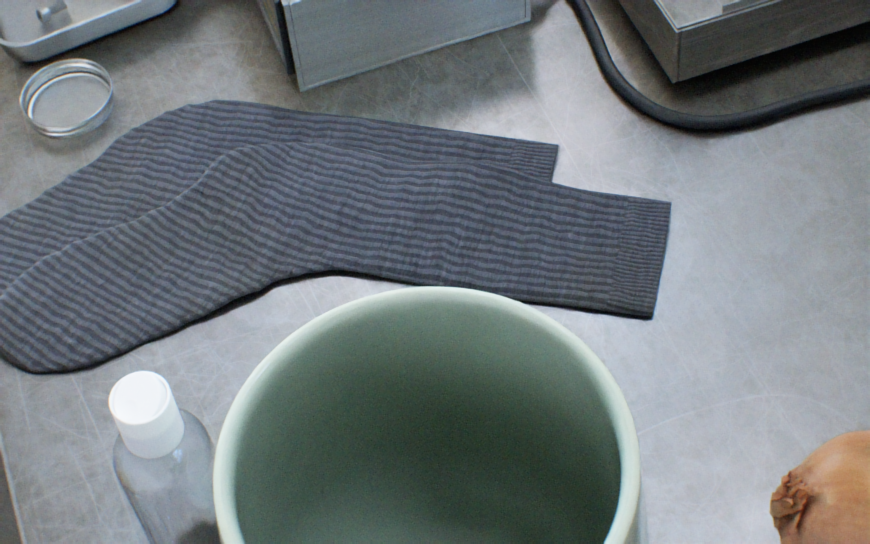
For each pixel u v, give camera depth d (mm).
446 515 613
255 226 720
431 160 744
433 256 706
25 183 757
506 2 787
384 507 609
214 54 804
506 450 589
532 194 721
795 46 784
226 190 725
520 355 517
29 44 787
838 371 665
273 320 698
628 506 451
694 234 714
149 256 717
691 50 747
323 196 729
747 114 749
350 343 512
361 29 765
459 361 536
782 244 708
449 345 527
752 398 659
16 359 688
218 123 767
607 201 723
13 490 652
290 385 505
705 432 650
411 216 716
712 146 746
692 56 750
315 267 710
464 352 530
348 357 519
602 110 764
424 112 770
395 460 598
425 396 560
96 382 683
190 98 786
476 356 530
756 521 624
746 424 652
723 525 624
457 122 765
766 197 725
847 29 790
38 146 772
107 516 642
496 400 556
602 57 777
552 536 601
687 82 773
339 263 710
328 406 539
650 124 757
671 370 670
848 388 659
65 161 765
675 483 637
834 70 773
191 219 725
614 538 445
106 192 744
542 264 701
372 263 708
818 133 748
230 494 463
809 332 678
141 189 741
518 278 698
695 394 662
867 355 669
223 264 711
